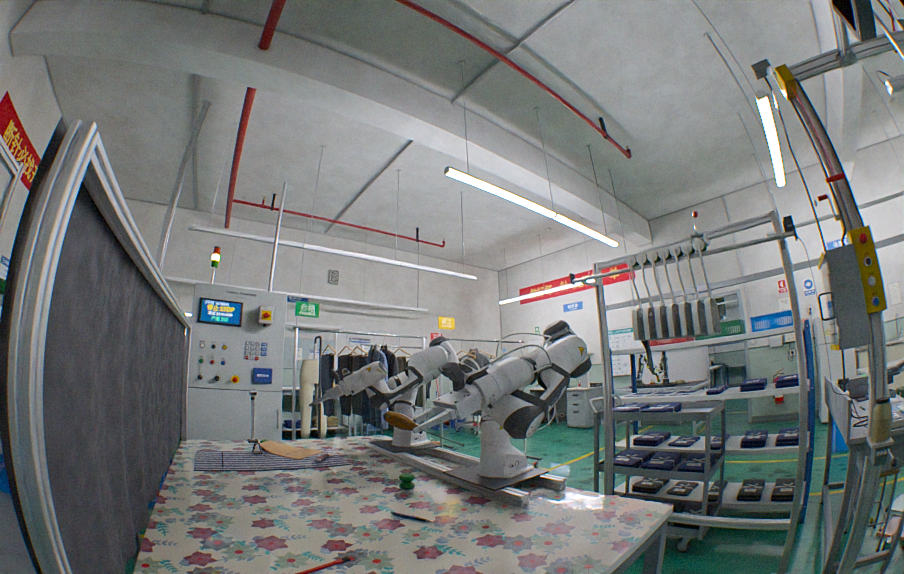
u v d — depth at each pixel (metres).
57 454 0.227
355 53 2.532
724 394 1.749
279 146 3.736
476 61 2.669
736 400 6.096
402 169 4.411
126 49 1.537
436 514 0.921
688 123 3.159
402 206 5.460
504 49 2.522
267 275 5.675
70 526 0.207
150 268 0.604
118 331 0.509
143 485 0.612
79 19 1.131
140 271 0.655
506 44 2.467
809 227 3.377
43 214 0.181
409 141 3.827
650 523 0.697
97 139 0.234
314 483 1.156
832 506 1.014
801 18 1.323
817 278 3.253
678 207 5.215
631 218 5.289
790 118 2.580
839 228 2.943
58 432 0.240
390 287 7.105
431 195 5.124
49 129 2.042
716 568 1.068
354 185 4.764
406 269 7.425
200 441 1.557
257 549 0.610
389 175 4.545
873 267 0.581
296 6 1.982
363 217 5.816
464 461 1.497
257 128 3.362
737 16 1.661
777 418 3.483
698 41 2.065
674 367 4.838
